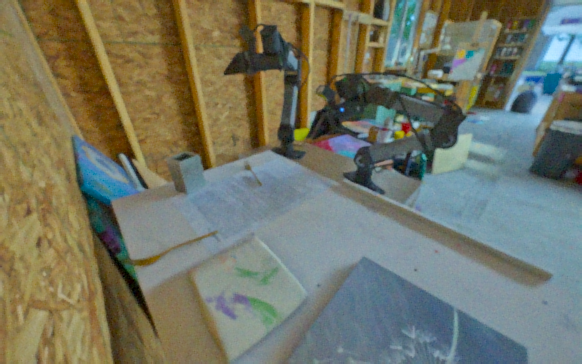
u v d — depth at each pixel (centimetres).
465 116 61.9
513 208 192.3
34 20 120.9
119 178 102.2
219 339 31.3
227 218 58.3
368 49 339.6
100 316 34.9
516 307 38.2
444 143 67.6
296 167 85.3
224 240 51.3
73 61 135.9
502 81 549.3
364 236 52.9
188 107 190.8
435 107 65.3
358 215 59.9
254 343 32.2
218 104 208.0
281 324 35.4
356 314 35.1
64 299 25.6
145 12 150.6
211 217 58.6
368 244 50.7
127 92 159.0
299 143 128.5
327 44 277.0
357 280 40.5
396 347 31.2
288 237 52.4
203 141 206.3
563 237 161.6
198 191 69.7
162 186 72.2
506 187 223.4
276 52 75.3
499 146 326.7
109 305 42.7
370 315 35.0
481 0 530.1
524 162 277.3
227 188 71.4
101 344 30.4
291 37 237.3
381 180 90.9
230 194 68.3
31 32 121.2
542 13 455.7
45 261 25.2
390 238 52.4
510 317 36.7
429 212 186.3
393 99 68.1
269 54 76.5
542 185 227.5
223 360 31.2
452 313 35.4
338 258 47.1
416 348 31.1
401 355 30.4
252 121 240.7
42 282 22.6
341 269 44.6
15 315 16.7
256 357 31.5
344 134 192.8
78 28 132.7
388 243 51.0
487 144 333.8
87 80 143.0
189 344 32.9
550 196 209.5
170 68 171.8
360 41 313.0
